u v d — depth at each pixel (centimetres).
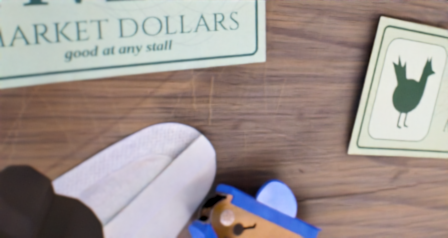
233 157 26.1
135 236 24.3
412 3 29.3
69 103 22.3
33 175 7.6
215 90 25.1
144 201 24.1
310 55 27.0
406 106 30.0
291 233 26.7
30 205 7.4
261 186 27.0
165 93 24.1
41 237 7.4
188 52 24.0
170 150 24.5
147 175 24.1
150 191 24.2
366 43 28.4
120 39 22.7
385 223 31.1
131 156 23.8
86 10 22.0
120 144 23.5
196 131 24.9
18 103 21.5
